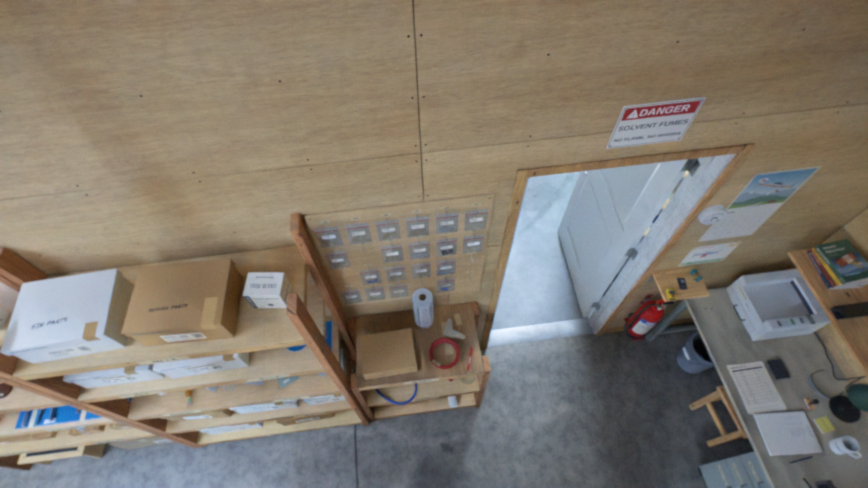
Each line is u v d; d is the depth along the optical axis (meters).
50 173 1.553
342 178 1.749
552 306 3.777
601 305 3.429
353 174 1.738
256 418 2.836
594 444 3.216
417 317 2.650
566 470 3.135
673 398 3.363
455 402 3.234
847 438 2.437
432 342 2.704
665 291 2.699
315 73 1.351
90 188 1.634
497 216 2.088
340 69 1.350
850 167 2.099
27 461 3.048
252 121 1.471
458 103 1.510
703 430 3.242
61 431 2.831
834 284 2.401
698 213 2.254
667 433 3.239
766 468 2.436
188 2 1.139
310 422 3.218
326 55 1.306
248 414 2.850
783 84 1.613
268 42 1.252
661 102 1.611
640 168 2.580
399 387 2.969
